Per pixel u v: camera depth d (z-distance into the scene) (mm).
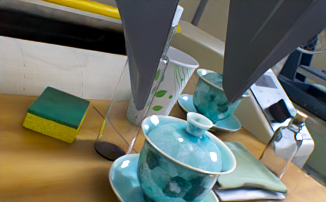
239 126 625
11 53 494
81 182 360
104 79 578
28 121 406
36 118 405
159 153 313
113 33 743
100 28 713
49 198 323
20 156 361
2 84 463
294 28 149
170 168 315
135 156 403
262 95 716
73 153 400
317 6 141
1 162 342
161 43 137
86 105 464
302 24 148
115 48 803
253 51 172
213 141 353
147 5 119
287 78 1390
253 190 462
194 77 747
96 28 710
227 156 357
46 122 406
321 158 1144
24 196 314
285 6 152
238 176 467
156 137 332
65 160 383
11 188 316
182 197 325
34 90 491
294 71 1379
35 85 494
